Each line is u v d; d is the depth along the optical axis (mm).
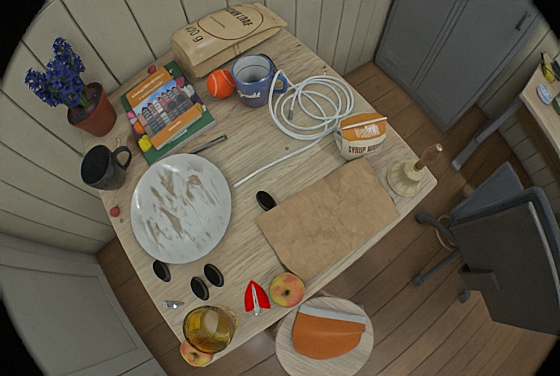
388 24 1203
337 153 563
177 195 533
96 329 814
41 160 566
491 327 1085
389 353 1086
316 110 592
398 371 1054
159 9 515
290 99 600
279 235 513
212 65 582
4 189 480
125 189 542
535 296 423
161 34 588
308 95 597
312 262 499
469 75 986
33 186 594
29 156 514
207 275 477
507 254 514
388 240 1244
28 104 411
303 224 518
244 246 511
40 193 640
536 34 746
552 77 658
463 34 861
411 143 1385
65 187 730
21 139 454
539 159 1187
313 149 565
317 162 557
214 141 559
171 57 646
